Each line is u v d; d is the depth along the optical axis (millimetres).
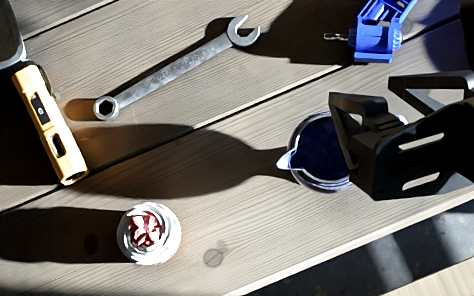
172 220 869
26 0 992
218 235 895
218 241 894
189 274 890
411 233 1715
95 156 935
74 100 954
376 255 1714
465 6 476
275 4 948
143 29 963
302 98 918
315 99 916
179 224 878
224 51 943
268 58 934
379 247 1717
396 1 930
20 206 934
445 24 918
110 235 911
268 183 901
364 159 509
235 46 943
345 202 885
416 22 921
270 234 888
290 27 940
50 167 939
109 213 917
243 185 904
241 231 893
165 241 860
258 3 951
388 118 534
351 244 877
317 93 917
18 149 949
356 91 912
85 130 944
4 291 913
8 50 976
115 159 931
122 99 940
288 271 880
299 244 882
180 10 962
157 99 941
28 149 948
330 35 908
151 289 891
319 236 881
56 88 960
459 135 519
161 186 917
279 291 1724
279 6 947
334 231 880
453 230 1705
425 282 990
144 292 892
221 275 885
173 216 871
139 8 970
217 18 954
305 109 915
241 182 906
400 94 630
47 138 914
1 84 971
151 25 963
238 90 930
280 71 929
